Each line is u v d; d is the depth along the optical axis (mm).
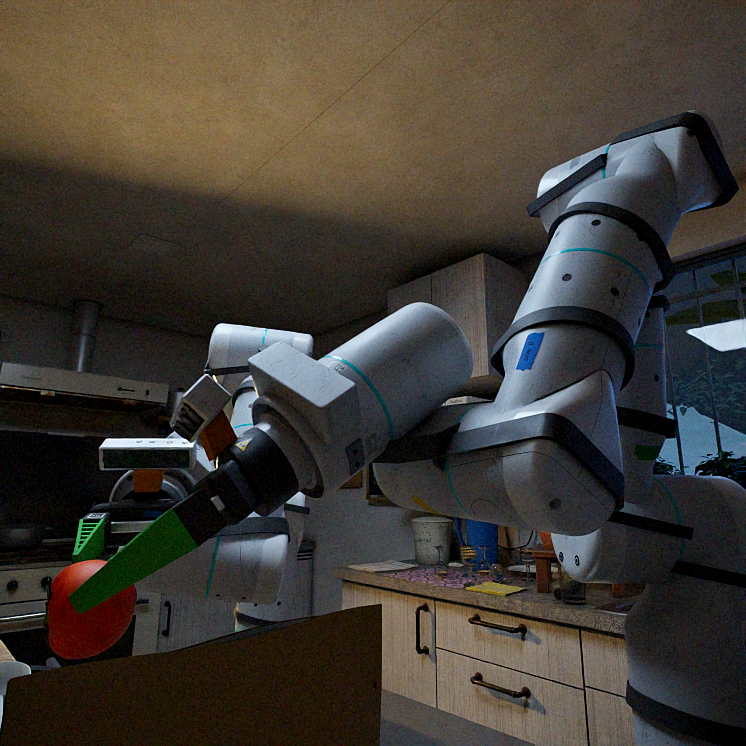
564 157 1649
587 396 379
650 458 567
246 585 675
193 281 2637
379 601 1904
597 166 579
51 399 2700
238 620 1089
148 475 533
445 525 2231
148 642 2433
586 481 362
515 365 420
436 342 459
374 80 1346
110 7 1148
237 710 190
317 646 219
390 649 1828
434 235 2152
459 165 1692
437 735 893
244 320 3229
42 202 1924
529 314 443
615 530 544
